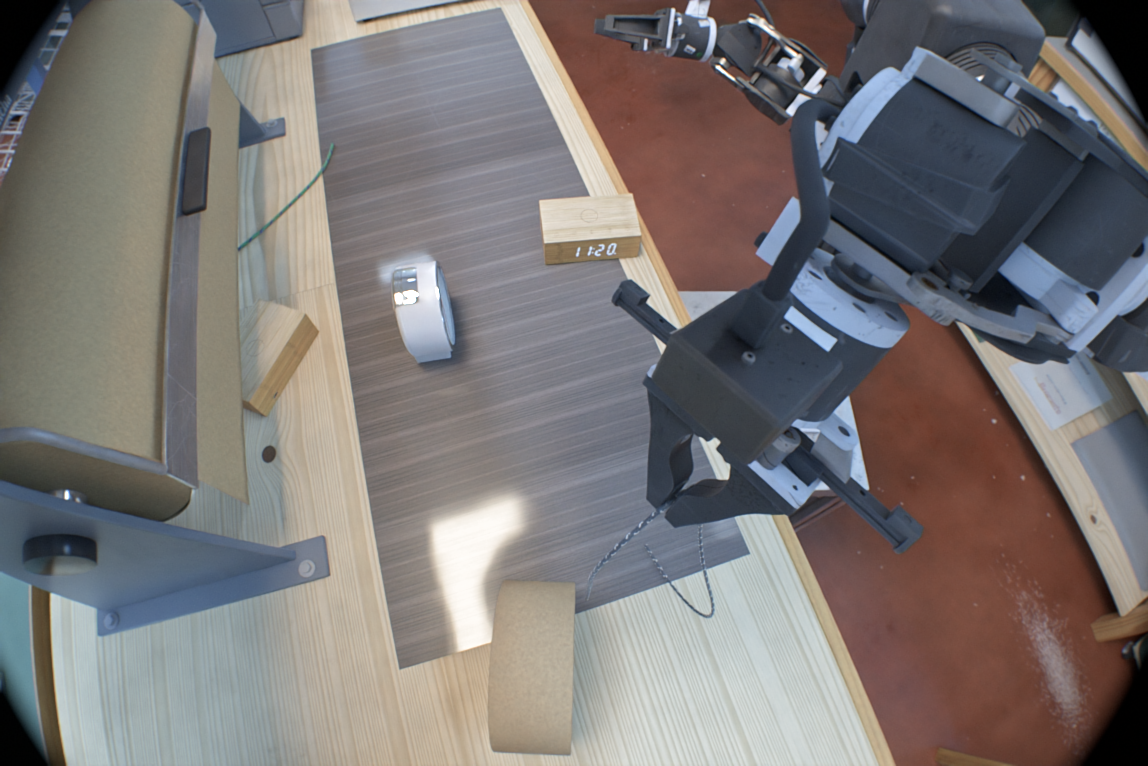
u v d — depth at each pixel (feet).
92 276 1.225
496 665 1.255
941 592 4.451
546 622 1.320
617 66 7.552
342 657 1.649
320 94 2.834
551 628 1.307
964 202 0.509
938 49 1.374
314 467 1.922
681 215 6.301
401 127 2.692
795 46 2.270
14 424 0.978
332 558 1.784
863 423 5.151
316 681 1.617
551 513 1.842
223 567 1.617
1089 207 0.568
